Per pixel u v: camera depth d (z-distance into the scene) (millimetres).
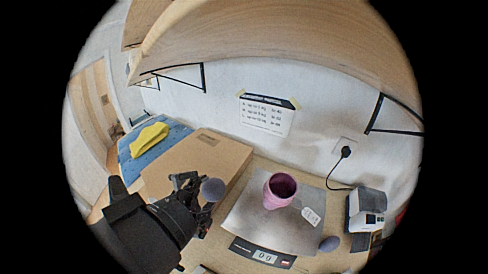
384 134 132
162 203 88
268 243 164
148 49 57
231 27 56
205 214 152
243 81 340
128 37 196
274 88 301
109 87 655
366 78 89
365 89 142
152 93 890
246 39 92
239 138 501
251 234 189
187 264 104
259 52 182
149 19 173
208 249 163
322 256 97
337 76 182
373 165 188
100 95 891
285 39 76
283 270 98
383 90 73
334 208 228
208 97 465
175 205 96
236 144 449
